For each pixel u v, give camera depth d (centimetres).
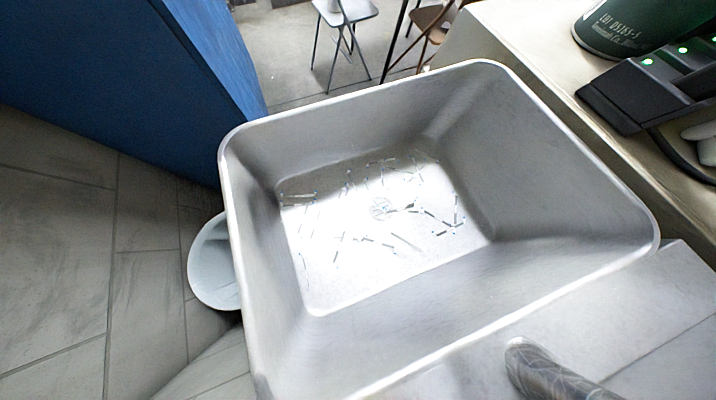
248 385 32.2
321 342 22.8
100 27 30.6
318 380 16.6
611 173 20.3
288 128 25.4
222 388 34.3
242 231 18.9
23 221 32.8
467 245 35.4
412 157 42.0
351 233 36.2
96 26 30.3
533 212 28.9
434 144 43.5
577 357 14.6
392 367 14.9
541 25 29.7
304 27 171.7
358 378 15.1
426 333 17.3
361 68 152.6
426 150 42.9
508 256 26.9
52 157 39.5
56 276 34.4
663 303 15.9
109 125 46.0
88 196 43.3
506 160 30.1
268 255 23.6
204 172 78.7
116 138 49.9
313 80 147.6
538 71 26.0
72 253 37.5
